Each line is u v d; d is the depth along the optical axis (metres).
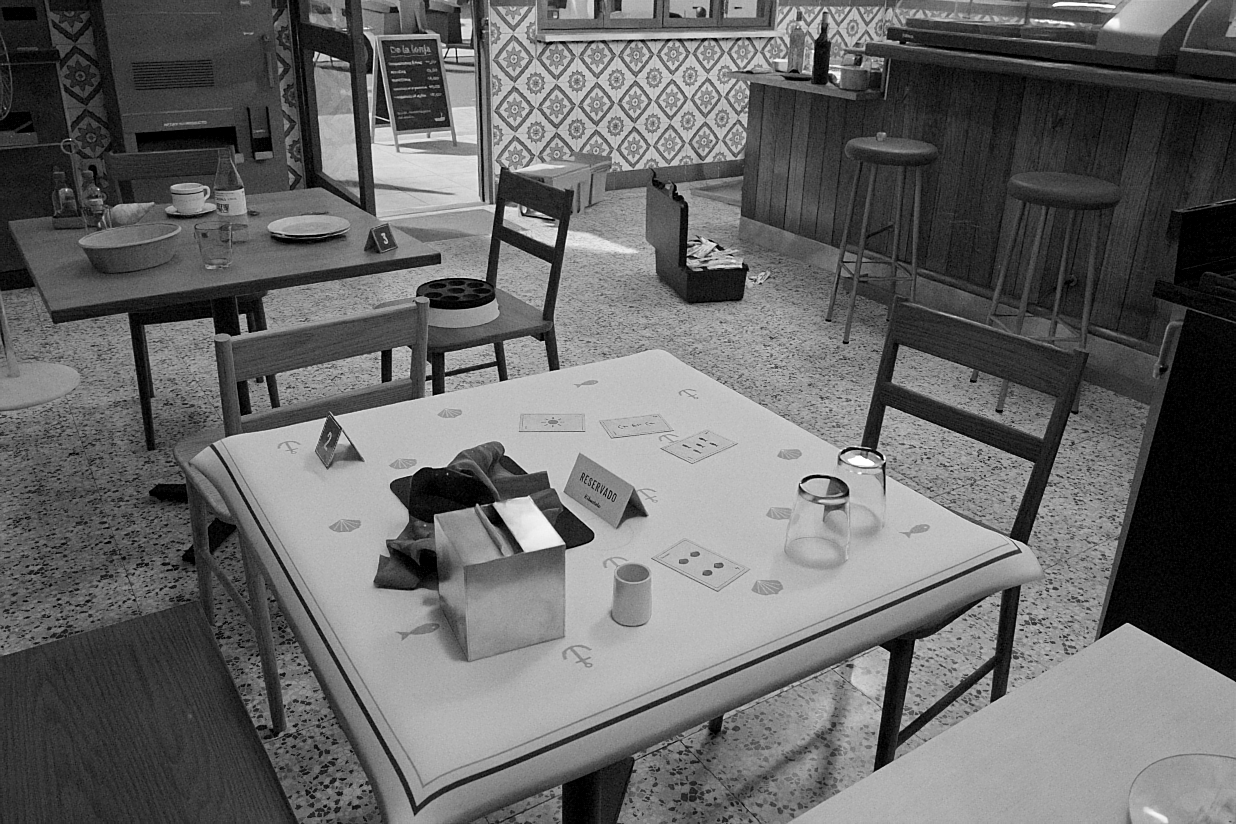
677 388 1.591
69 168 4.242
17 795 1.164
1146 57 3.290
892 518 1.237
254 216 2.543
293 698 1.992
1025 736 0.891
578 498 1.254
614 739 0.912
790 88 4.629
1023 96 3.792
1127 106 3.456
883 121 4.385
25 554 2.431
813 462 1.369
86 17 4.490
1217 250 1.701
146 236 2.197
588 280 4.611
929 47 4.033
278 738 1.891
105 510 2.633
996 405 3.422
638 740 0.926
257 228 2.431
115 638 1.438
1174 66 3.336
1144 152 3.440
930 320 1.817
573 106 6.018
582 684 0.935
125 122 4.311
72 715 1.291
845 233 3.996
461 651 0.980
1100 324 3.715
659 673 0.953
